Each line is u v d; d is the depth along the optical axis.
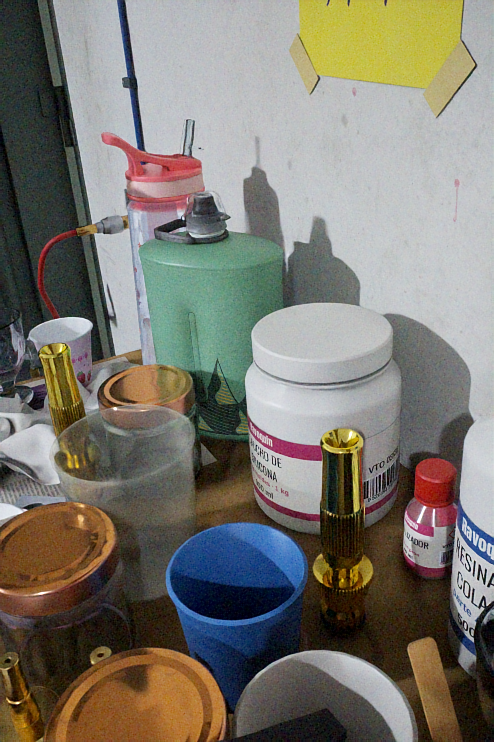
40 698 0.356
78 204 2.049
